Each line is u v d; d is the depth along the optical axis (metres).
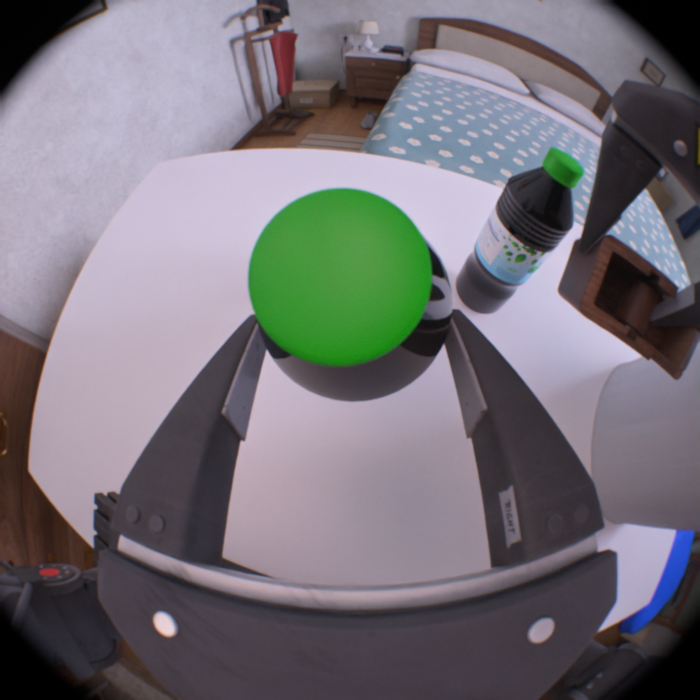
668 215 1.080
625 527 0.203
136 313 0.305
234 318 0.299
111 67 0.295
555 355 0.284
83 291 0.323
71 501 0.217
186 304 0.306
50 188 0.403
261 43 0.963
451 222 0.341
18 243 0.353
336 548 0.227
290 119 1.546
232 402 0.070
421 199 0.354
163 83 0.612
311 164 0.382
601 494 0.216
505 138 0.692
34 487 0.295
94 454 0.245
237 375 0.075
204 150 1.182
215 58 0.766
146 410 0.266
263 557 0.222
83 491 0.226
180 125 0.900
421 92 0.793
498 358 0.075
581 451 0.247
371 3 0.782
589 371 0.277
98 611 0.071
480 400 0.066
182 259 0.328
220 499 0.058
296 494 0.244
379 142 0.617
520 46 0.773
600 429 0.241
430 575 0.215
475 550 0.221
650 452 0.148
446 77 0.942
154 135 0.784
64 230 0.560
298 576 0.216
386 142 0.616
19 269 0.394
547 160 0.122
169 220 0.356
